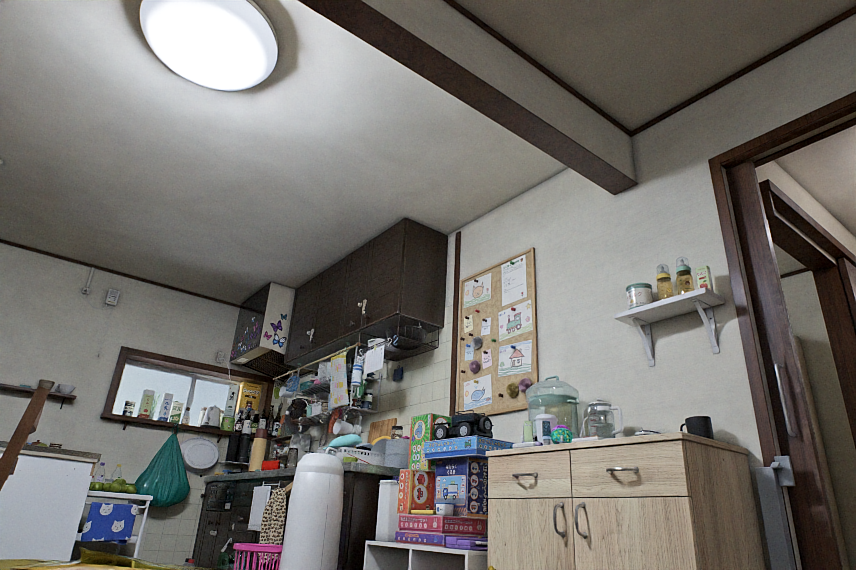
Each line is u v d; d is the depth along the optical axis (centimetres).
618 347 246.2
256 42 222.4
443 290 364.0
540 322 288.8
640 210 257.9
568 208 296.2
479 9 215.1
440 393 339.0
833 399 361.3
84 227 400.3
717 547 162.5
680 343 223.1
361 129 284.8
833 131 207.9
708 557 158.1
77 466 318.1
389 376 390.9
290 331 465.6
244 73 237.0
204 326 504.5
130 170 329.9
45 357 422.3
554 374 271.2
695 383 213.4
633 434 228.2
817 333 379.9
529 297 299.0
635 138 272.6
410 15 194.3
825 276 309.4
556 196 306.3
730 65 233.0
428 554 247.2
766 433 187.7
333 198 346.8
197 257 436.9
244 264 444.2
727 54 227.8
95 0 219.9
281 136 293.4
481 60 213.4
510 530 209.9
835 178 299.5
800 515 177.2
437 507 248.6
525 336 293.0
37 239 422.6
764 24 213.4
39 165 329.9
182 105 274.9
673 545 160.2
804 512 176.5
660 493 167.8
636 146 270.7
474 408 308.8
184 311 497.3
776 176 283.5
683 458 165.3
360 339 386.7
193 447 458.1
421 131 283.7
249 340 473.3
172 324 487.6
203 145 304.0
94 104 277.3
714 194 229.7
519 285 307.9
